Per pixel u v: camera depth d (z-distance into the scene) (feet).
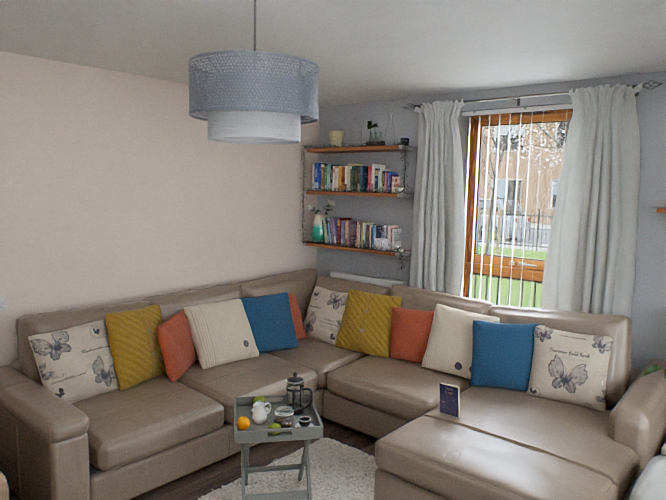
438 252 14.129
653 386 9.693
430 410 10.819
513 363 11.088
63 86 11.265
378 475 9.254
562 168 11.825
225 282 14.870
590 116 11.431
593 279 11.755
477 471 8.130
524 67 10.816
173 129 13.243
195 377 11.744
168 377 11.765
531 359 11.052
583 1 6.982
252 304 13.611
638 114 11.209
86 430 8.553
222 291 13.667
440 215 13.953
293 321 14.419
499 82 12.386
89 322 11.006
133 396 10.537
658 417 9.287
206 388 11.300
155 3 7.428
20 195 10.865
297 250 16.806
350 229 15.696
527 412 10.192
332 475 10.482
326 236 16.241
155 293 13.317
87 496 8.680
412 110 14.712
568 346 10.547
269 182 15.691
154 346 11.470
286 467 9.831
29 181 10.962
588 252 11.608
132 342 10.975
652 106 11.034
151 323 11.569
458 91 13.649
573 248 12.010
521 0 6.998
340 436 12.280
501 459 8.452
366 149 14.683
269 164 15.624
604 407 10.250
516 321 11.731
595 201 11.454
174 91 13.162
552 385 10.606
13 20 8.358
